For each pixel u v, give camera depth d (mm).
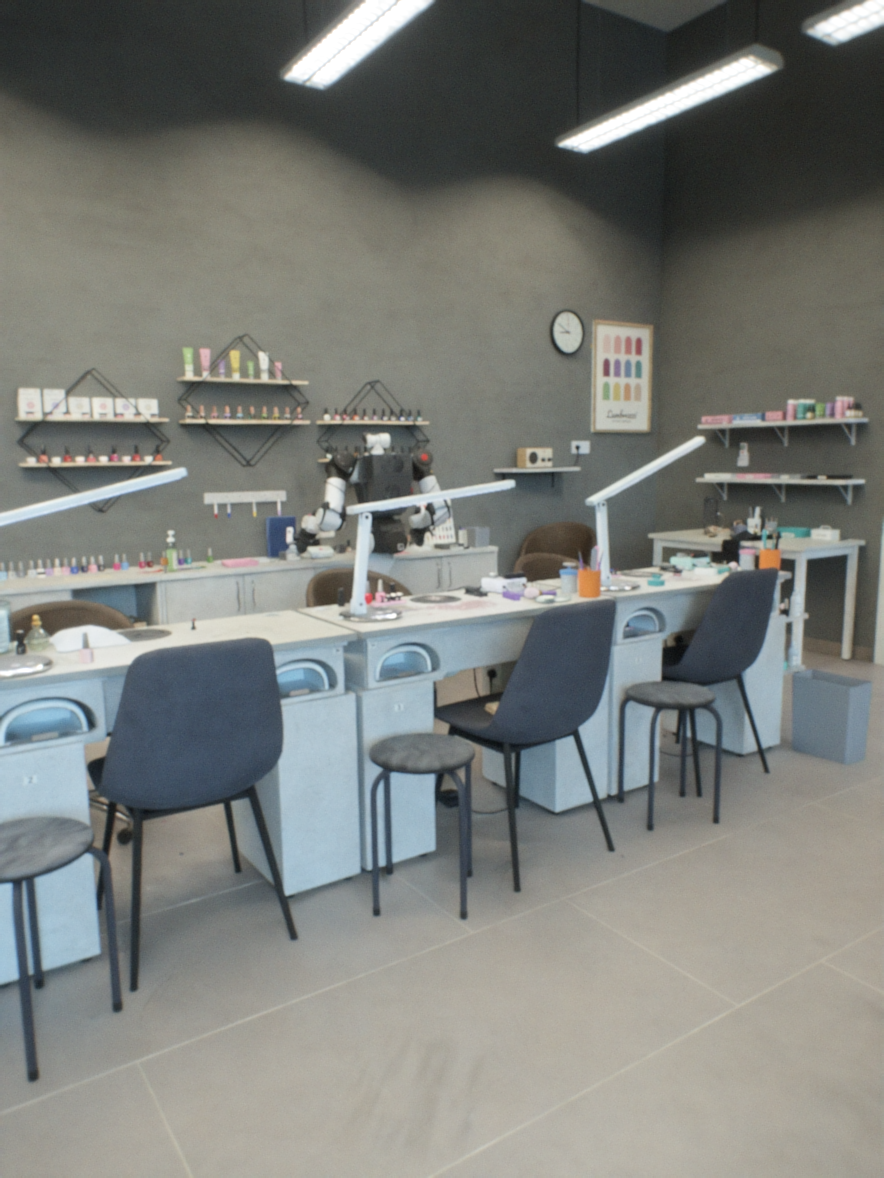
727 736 3776
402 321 5318
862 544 5323
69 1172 1606
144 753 2091
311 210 4910
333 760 2602
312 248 4941
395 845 2766
